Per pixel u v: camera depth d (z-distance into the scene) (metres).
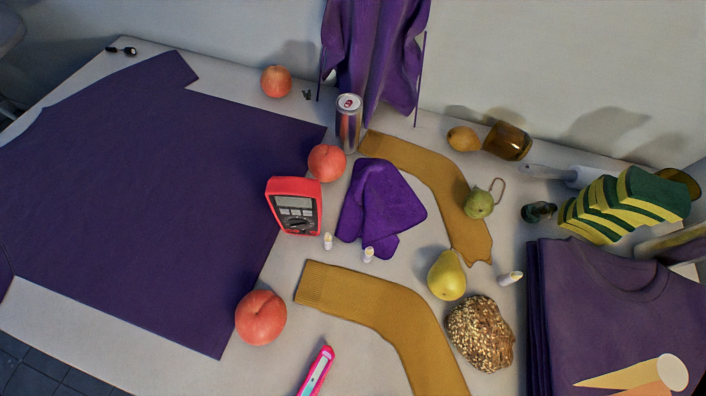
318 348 0.479
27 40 1.127
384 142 0.708
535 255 0.534
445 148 0.710
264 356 0.471
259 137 0.704
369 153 0.686
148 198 0.609
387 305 0.514
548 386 0.421
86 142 0.681
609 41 0.517
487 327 0.465
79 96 0.759
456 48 0.615
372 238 0.569
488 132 0.742
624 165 0.699
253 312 0.440
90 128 0.704
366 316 0.503
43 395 1.054
